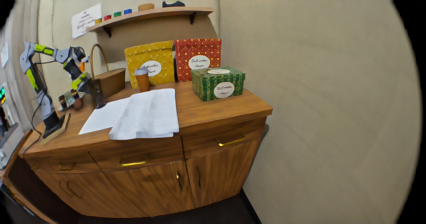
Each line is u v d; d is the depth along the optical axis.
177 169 0.510
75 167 0.339
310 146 0.353
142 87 0.596
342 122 0.222
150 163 0.448
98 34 0.593
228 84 0.516
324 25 0.200
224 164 0.595
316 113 0.319
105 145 0.327
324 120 0.289
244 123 0.489
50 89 0.558
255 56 0.576
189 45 0.636
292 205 0.423
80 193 0.423
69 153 0.284
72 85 0.332
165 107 0.464
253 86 0.651
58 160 0.289
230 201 0.952
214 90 0.506
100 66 0.719
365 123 0.142
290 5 0.281
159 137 0.376
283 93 0.458
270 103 0.548
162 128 0.362
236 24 0.645
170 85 0.694
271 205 0.584
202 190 0.680
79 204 0.473
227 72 0.515
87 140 0.312
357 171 0.154
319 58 0.263
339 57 0.193
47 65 0.451
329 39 0.204
